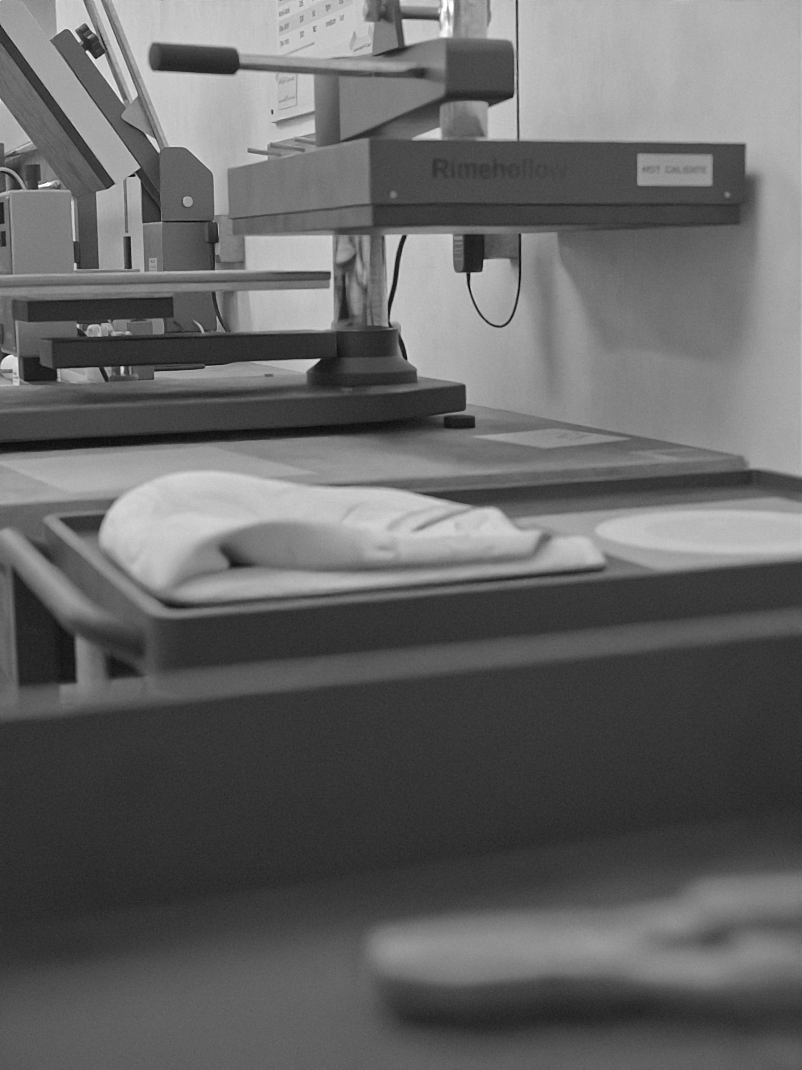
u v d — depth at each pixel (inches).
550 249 87.02
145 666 41.95
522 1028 13.30
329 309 121.32
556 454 72.13
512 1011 13.61
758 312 69.32
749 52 68.51
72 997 13.98
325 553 46.63
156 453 74.83
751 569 46.08
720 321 72.12
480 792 16.73
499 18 90.78
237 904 15.95
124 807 15.45
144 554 45.72
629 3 77.44
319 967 14.52
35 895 15.27
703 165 67.26
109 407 76.77
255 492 53.45
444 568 47.75
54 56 132.17
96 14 143.28
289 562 46.57
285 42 124.99
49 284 74.89
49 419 75.86
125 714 15.33
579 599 44.31
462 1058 12.82
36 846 15.21
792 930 14.37
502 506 62.47
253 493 53.37
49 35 410.76
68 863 15.34
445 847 16.69
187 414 78.08
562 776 17.04
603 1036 13.14
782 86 66.51
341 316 87.66
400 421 87.75
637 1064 12.67
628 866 16.81
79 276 75.34
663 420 77.34
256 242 137.67
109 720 15.28
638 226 69.38
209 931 15.34
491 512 56.34
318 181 68.04
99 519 57.33
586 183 65.59
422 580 47.22
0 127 533.63
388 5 75.73
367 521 54.41
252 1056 12.90
